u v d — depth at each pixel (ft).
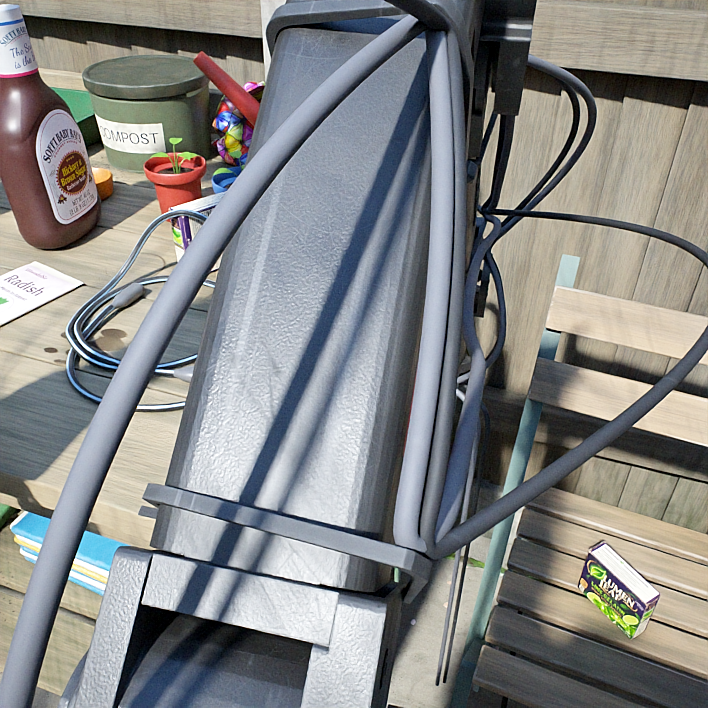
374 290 0.508
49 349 1.993
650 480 4.172
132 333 2.069
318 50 0.572
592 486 4.346
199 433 0.497
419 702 3.919
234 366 0.507
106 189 2.826
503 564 4.689
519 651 2.600
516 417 4.067
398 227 0.520
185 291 0.337
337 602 0.436
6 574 3.649
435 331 0.444
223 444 0.492
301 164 0.545
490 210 1.498
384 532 0.482
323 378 0.495
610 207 3.321
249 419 0.494
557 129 3.196
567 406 2.826
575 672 2.532
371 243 0.519
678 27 2.706
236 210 0.356
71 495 0.315
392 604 0.479
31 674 0.321
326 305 0.510
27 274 2.308
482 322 3.933
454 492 0.484
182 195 2.605
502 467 4.508
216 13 3.300
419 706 3.900
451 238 0.465
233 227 0.356
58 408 1.786
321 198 0.535
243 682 0.451
